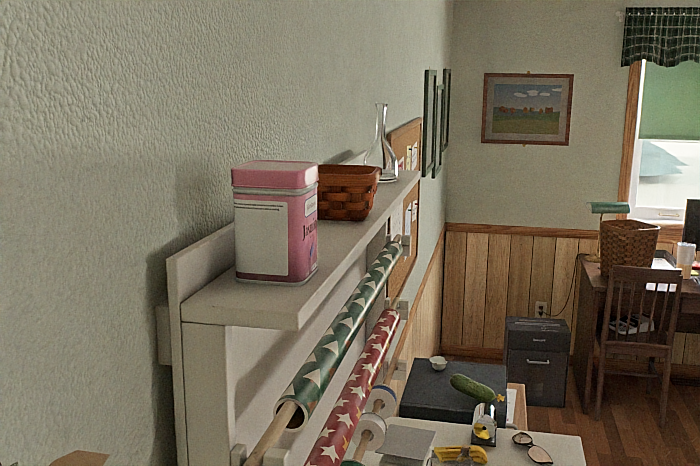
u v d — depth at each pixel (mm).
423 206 3027
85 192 531
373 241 1545
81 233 528
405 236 1529
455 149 4272
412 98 2448
